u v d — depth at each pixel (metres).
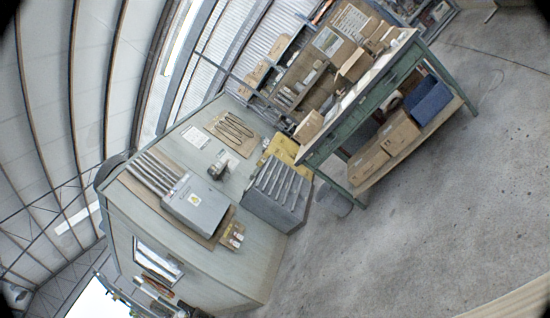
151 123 6.350
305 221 3.208
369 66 1.727
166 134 3.330
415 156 1.862
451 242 1.023
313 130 1.945
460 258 0.900
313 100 2.409
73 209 6.041
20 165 3.054
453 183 1.262
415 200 1.550
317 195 2.539
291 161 4.096
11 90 2.069
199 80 5.133
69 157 4.649
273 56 3.904
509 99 1.013
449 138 1.524
